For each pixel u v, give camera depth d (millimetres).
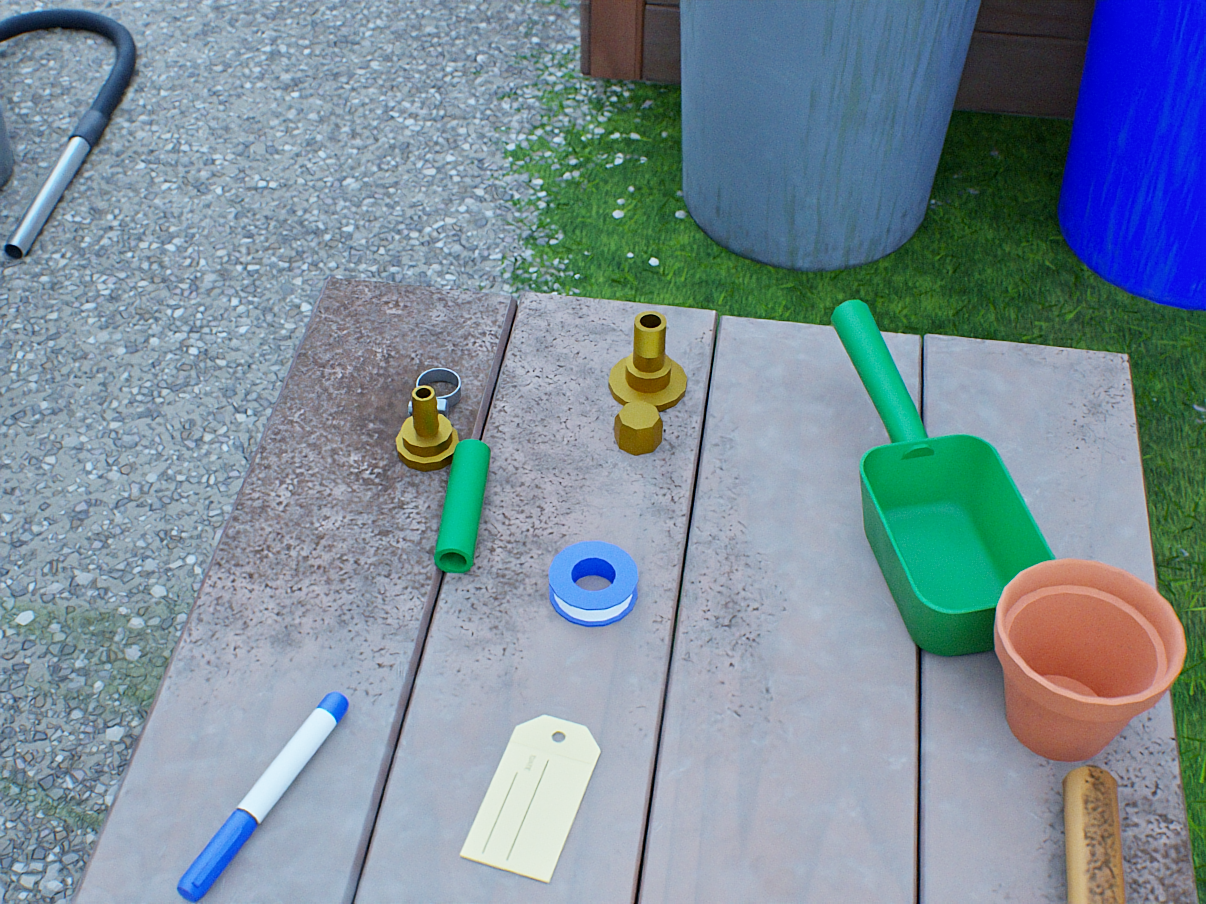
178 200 2638
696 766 879
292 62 2926
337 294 1149
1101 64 2354
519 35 2998
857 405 1077
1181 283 2444
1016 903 824
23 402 2306
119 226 2588
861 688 917
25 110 2810
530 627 944
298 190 2660
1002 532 965
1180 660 833
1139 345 2420
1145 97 2284
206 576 970
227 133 2770
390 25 3017
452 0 3081
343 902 821
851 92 2277
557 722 896
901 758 885
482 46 2970
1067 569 882
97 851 839
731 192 2475
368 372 1092
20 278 2496
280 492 1016
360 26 3013
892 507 1003
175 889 824
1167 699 914
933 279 2521
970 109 2848
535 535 993
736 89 2337
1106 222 2461
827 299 2485
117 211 2615
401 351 1108
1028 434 1060
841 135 2333
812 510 1011
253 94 2853
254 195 2649
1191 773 1898
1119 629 885
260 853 839
